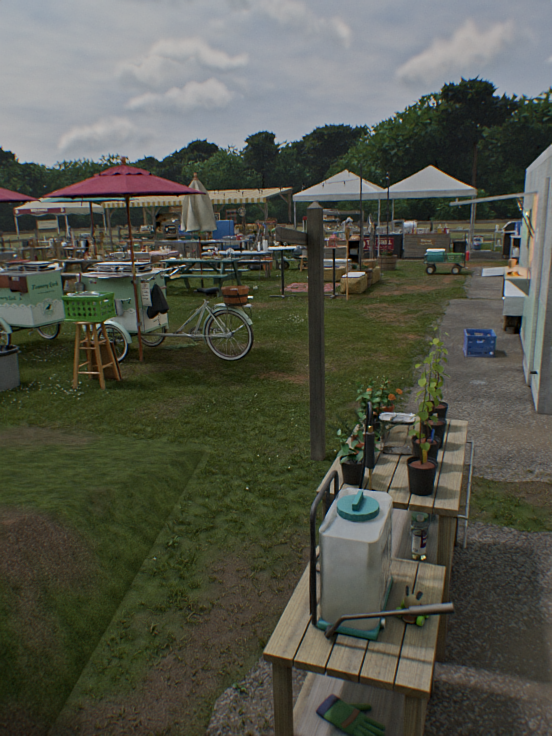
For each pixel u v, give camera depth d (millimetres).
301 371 6813
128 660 2504
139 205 23089
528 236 7877
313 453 4421
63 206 24867
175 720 2202
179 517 3663
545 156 6088
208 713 2228
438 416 2973
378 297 12223
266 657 1797
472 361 7059
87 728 2179
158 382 6585
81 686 2373
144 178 6626
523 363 6757
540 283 5733
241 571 3097
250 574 3069
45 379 6801
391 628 1882
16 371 6541
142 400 5945
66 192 6240
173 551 3298
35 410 5761
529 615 2698
